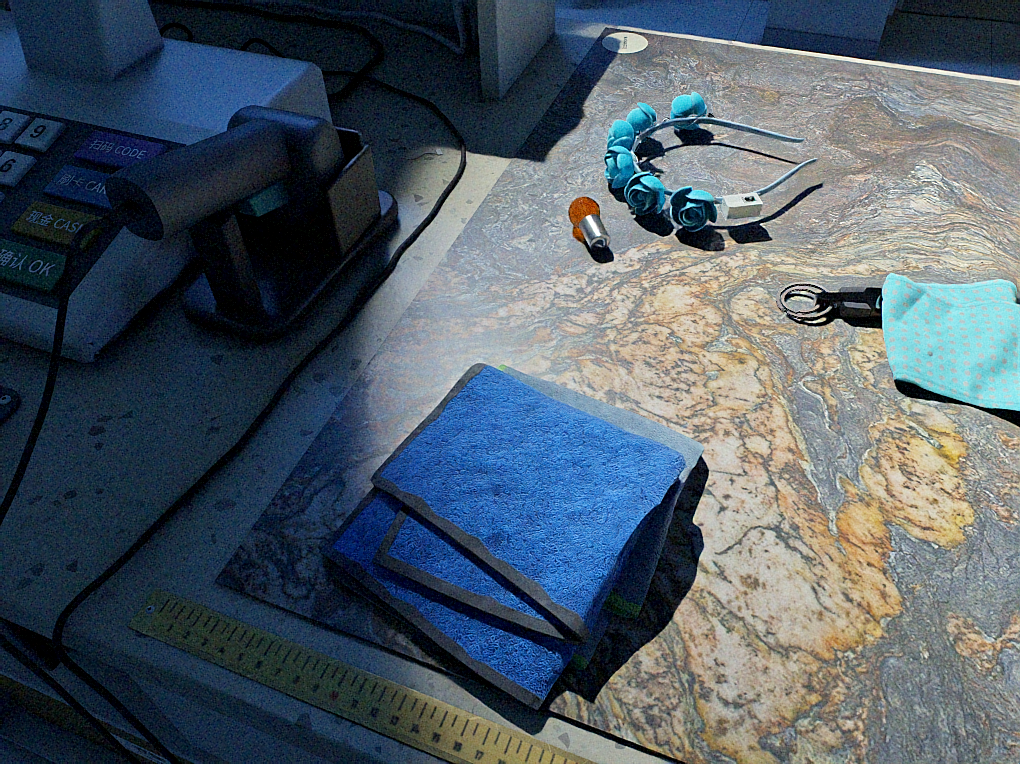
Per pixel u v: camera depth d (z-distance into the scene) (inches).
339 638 15.04
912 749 13.33
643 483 15.31
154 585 15.90
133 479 17.67
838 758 13.27
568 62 30.21
